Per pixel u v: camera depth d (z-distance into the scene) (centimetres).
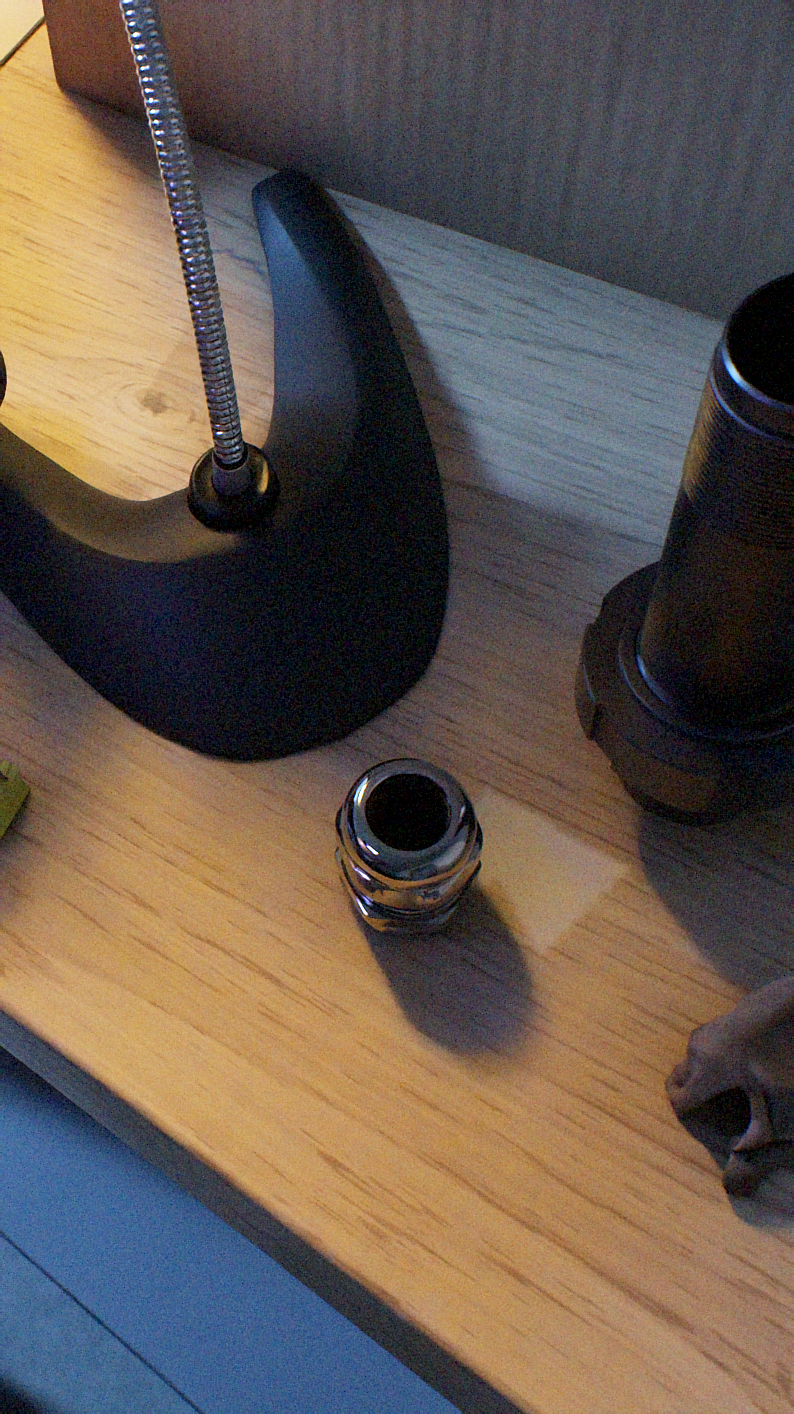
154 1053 33.6
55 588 39.8
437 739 36.1
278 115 46.6
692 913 32.6
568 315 42.1
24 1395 116.4
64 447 44.2
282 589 37.0
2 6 56.3
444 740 36.1
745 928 32.2
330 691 36.7
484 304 43.1
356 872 32.0
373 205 46.3
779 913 32.2
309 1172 31.5
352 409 39.6
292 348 42.8
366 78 43.3
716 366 25.2
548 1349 28.9
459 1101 31.6
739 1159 29.1
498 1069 31.7
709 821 33.3
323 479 38.1
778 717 30.1
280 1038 33.1
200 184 48.8
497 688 36.5
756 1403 27.8
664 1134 30.4
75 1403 115.2
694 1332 28.6
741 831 33.3
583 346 41.4
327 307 42.6
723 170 37.7
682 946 32.2
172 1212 104.9
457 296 43.5
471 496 39.7
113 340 46.1
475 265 44.0
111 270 47.8
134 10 30.9
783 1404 27.8
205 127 49.2
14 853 37.3
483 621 37.6
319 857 35.2
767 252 38.4
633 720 30.9
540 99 39.9
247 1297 100.9
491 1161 30.8
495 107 41.0
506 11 38.8
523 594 37.7
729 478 25.6
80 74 51.9
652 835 33.6
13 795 37.6
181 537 38.2
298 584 37.1
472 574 38.4
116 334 46.2
